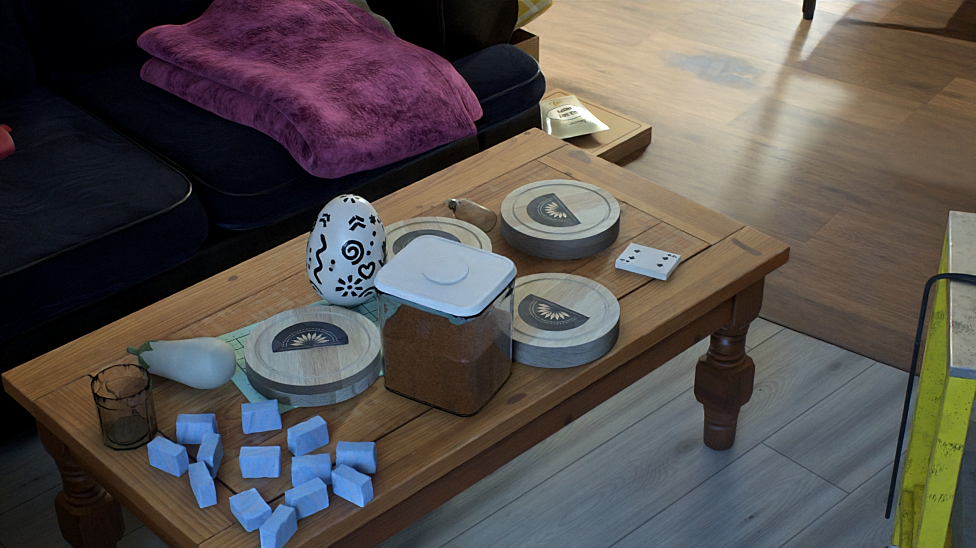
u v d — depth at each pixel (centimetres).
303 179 285.7
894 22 428.7
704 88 395.0
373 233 229.1
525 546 252.0
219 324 233.7
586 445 273.8
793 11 436.1
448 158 316.4
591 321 226.5
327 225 228.1
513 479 266.2
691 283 242.0
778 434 275.8
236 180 279.7
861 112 382.5
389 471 204.3
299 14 307.6
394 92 292.3
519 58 319.7
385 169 298.4
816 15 433.5
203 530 195.1
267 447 202.9
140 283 268.5
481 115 305.4
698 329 247.6
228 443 209.5
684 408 282.5
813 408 282.0
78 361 226.3
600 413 281.5
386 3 330.9
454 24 320.9
